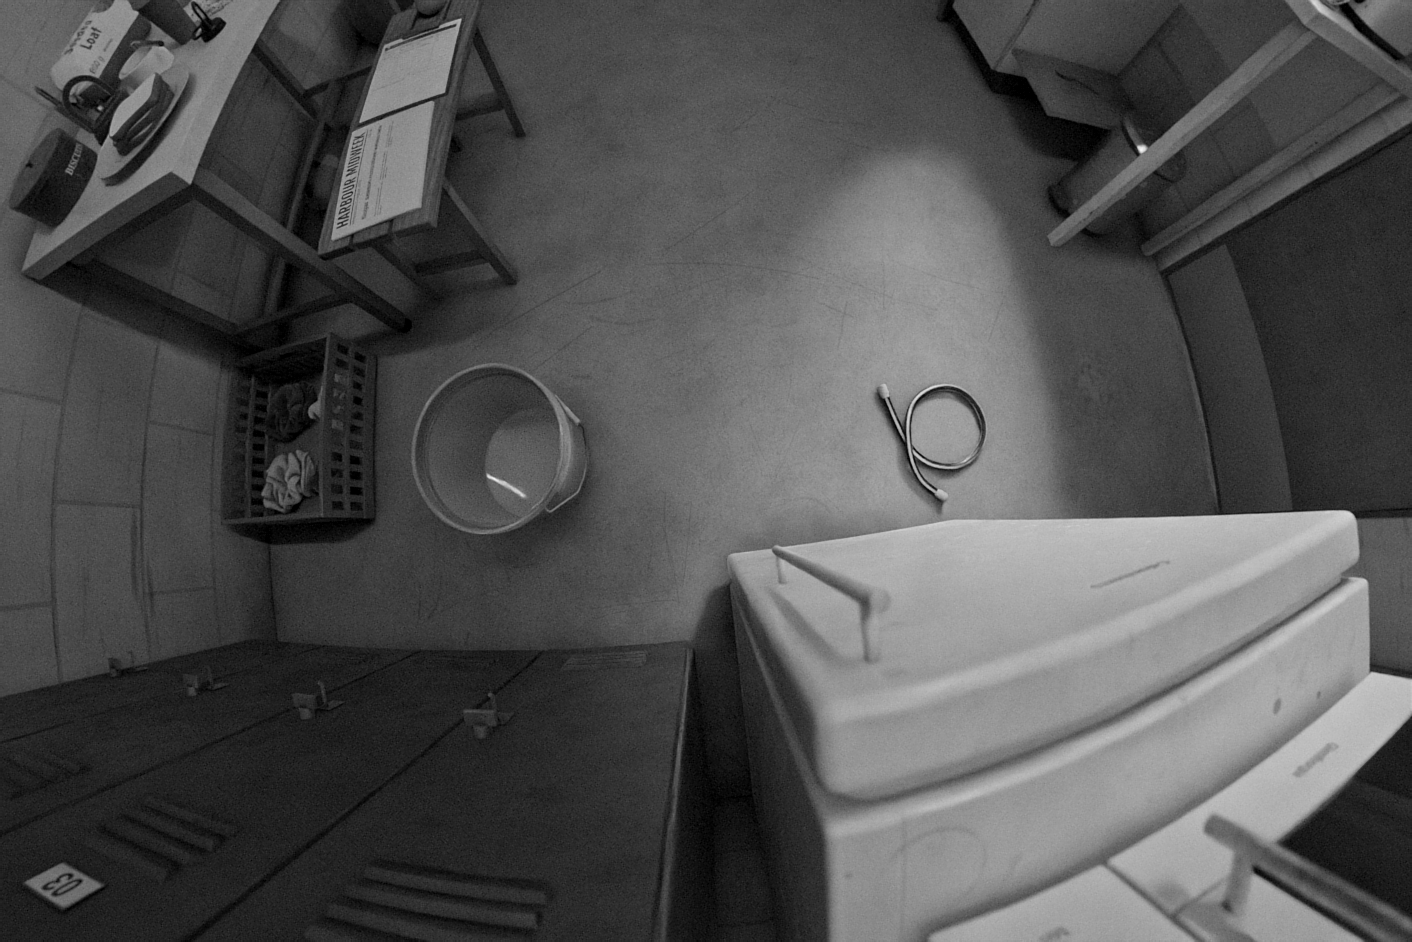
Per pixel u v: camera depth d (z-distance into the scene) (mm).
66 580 427
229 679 552
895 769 177
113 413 564
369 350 1088
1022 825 166
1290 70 497
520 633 987
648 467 1046
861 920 159
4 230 312
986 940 129
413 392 1070
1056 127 1234
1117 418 1070
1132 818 163
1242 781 145
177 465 728
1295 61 476
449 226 1143
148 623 588
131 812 183
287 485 945
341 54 1200
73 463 469
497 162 1176
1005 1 958
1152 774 167
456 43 734
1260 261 770
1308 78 465
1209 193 875
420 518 1024
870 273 1121
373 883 203
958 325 1103
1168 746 169
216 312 852
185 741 323
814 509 1033
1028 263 1137
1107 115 992
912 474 1045
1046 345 1099
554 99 1214
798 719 226
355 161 682
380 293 1113
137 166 367
